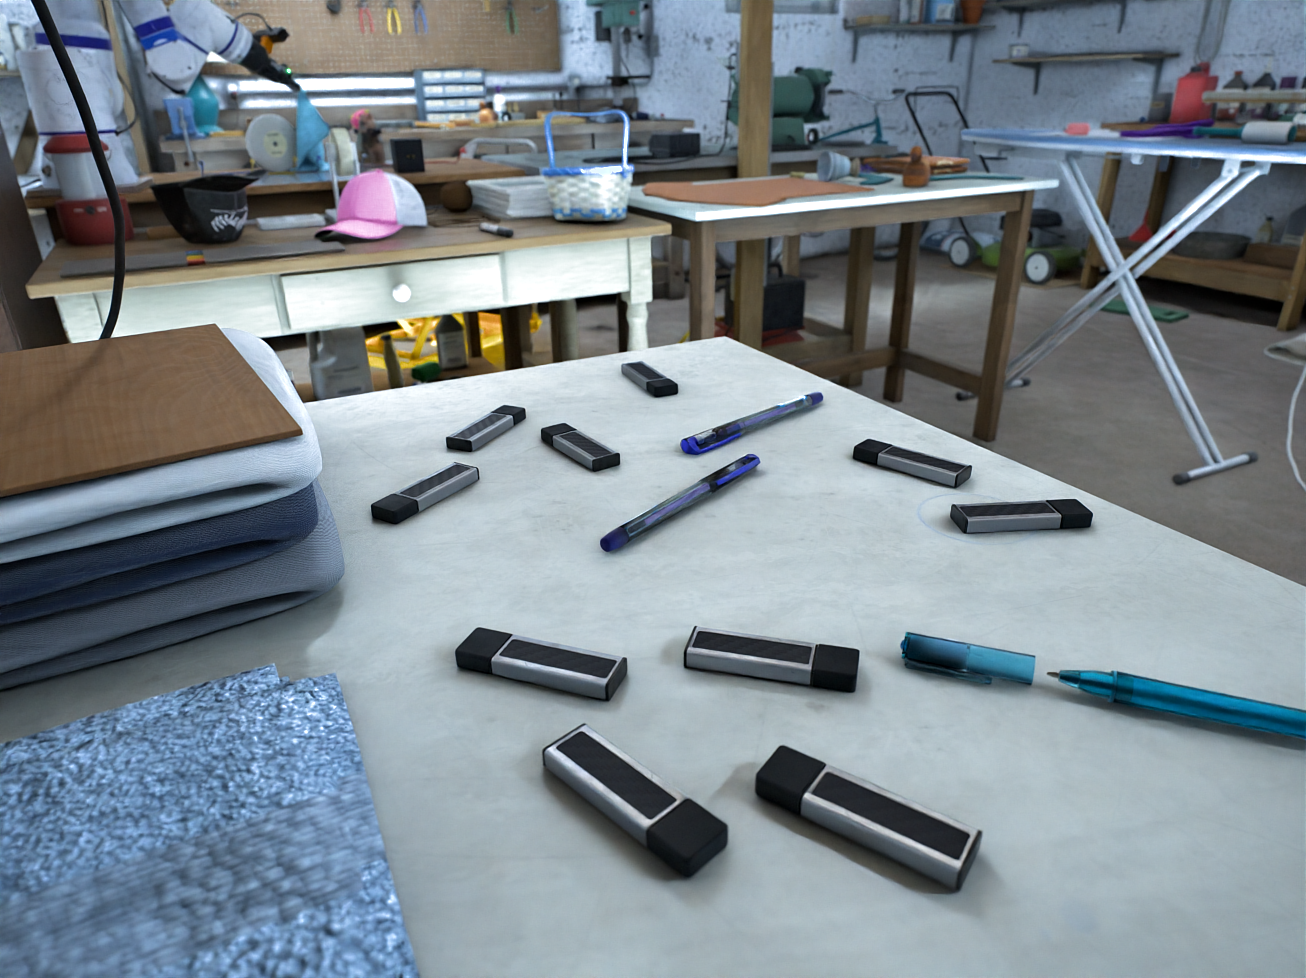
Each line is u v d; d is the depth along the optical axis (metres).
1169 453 2.692
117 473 0.352
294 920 0.214
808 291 4.852
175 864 0.230
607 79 4.732
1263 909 0.238
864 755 0.295
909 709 0.316
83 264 1.580
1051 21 5.202
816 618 0.370
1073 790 0.279
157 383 0.440
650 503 0.475
